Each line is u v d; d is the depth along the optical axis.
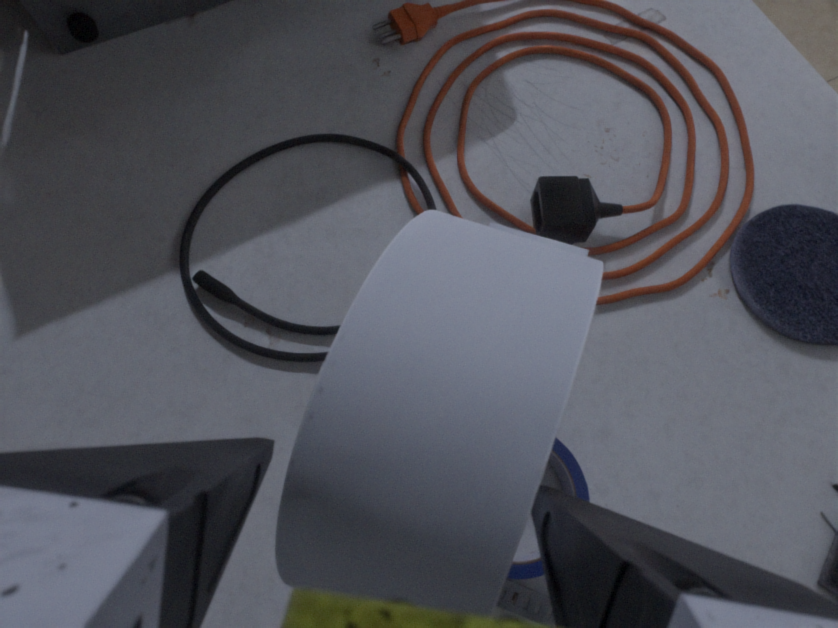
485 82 0.501
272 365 0.408
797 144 0.488
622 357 0.418
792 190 0.472
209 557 0.089
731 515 0.382
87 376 0.401
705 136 0.488
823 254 0.444
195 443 0.111
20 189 0.450
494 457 0.103
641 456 0.394
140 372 0.403
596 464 0.391
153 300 0.422
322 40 0.512
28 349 0.406
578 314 0.115
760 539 0.378
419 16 0.500
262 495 0.377
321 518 0.112
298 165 0.466
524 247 0.135
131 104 0.481
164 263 0.432
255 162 0.466
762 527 0.380
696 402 0.408
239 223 0.446
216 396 0.399
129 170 0.459
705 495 0.386
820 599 0.083
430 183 0.464
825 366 0.421
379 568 0.112
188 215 0.447
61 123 0.472
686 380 0.413
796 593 0.084
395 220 0.451
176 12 0.507
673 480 0.389
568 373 0.107
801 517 0.383
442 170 0.469
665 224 0.451
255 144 0.472
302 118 0.482
